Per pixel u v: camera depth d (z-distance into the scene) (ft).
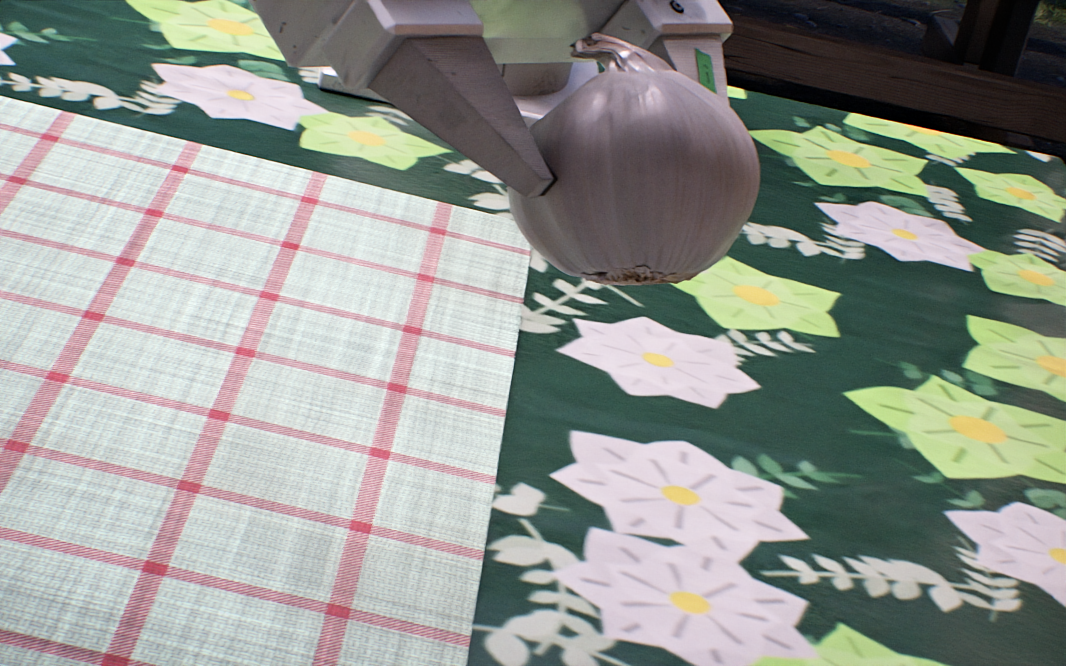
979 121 11.658
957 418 2.803
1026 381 2.963
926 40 14.700
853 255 3.237
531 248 2.981
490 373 2.594
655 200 1.562
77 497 2.143
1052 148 13.769
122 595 2.011
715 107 1.616
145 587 2.031
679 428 2.596
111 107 3.088
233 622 2.013
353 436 2.380
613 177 1.566
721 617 2.233
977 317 3.130
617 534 2.336
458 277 2.821
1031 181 3.746
